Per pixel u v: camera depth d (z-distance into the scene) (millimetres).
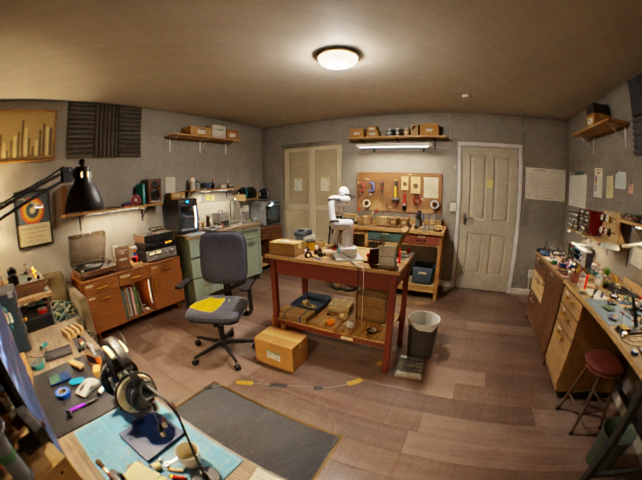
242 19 1314
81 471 405
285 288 3935
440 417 1524
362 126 4022
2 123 1299
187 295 2230
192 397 1699
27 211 1723
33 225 1795
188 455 569
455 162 3531
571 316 1459
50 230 1969
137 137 2739
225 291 2527
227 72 2131
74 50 1126
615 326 925
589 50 1058
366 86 2636
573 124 2476
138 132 2767
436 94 2707
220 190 3865
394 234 3492
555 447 1031
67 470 222
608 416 1064
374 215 3718
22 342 797
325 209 4567
